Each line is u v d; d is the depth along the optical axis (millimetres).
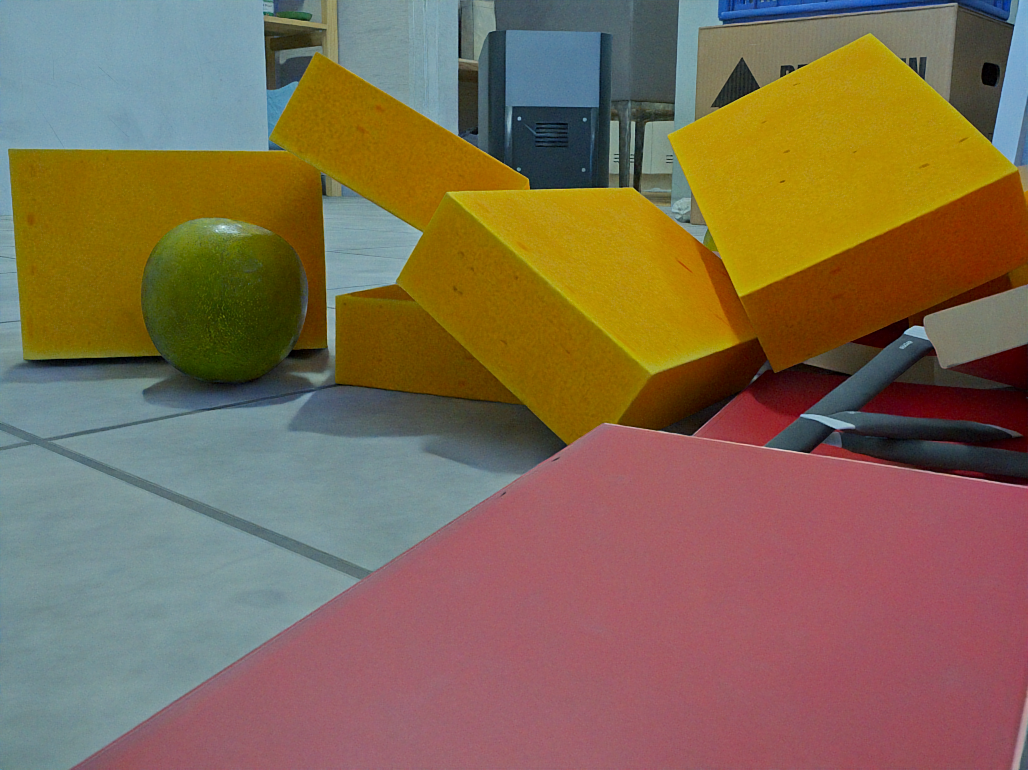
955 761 139
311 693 160
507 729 149
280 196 528
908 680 158
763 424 345
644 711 152
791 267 370
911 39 1543
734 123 470
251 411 424
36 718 189
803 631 172
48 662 210
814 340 387
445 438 385
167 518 295
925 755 141
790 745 143
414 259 381
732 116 476
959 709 150
